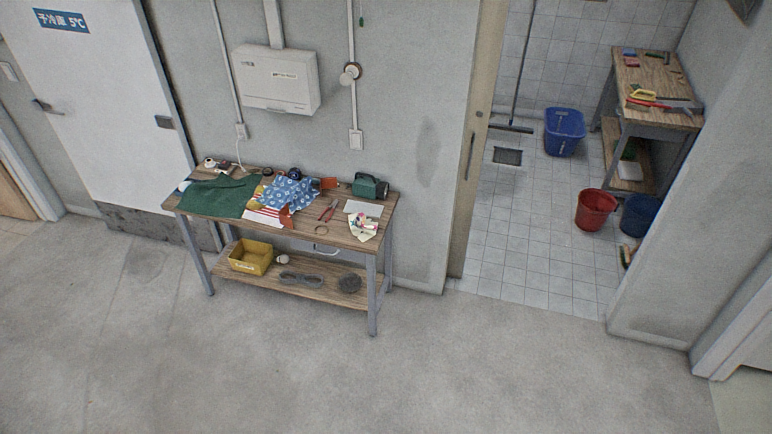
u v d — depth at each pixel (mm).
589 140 4390
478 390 2585
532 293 3075
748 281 2288
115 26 2298
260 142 2632
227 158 2790
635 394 2567
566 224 3555
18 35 2515
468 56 1982
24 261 3292
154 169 2922
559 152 4220
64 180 3413
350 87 2240
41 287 3122
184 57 2400
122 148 2878
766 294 2162
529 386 2601
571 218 3604
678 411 2498
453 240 2935
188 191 2516
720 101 1931
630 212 3338
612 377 2640
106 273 3209
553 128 4435
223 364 2704
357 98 2269
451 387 2598
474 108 2311
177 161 2813
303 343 2804
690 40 3646
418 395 2564
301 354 2750
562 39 4134
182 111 2646
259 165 2753
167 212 3178
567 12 3983
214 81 2445
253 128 2580
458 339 2822
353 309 2984
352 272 2914
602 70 4208
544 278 3168
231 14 2167
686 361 2713
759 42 1713
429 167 2415
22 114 3060
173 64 2449
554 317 2937
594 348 2775
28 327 2893
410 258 2909
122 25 2283
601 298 3044
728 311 2411
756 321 2279
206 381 2627
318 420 2465
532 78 4432
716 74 3075
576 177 3978
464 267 3241
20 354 2756
